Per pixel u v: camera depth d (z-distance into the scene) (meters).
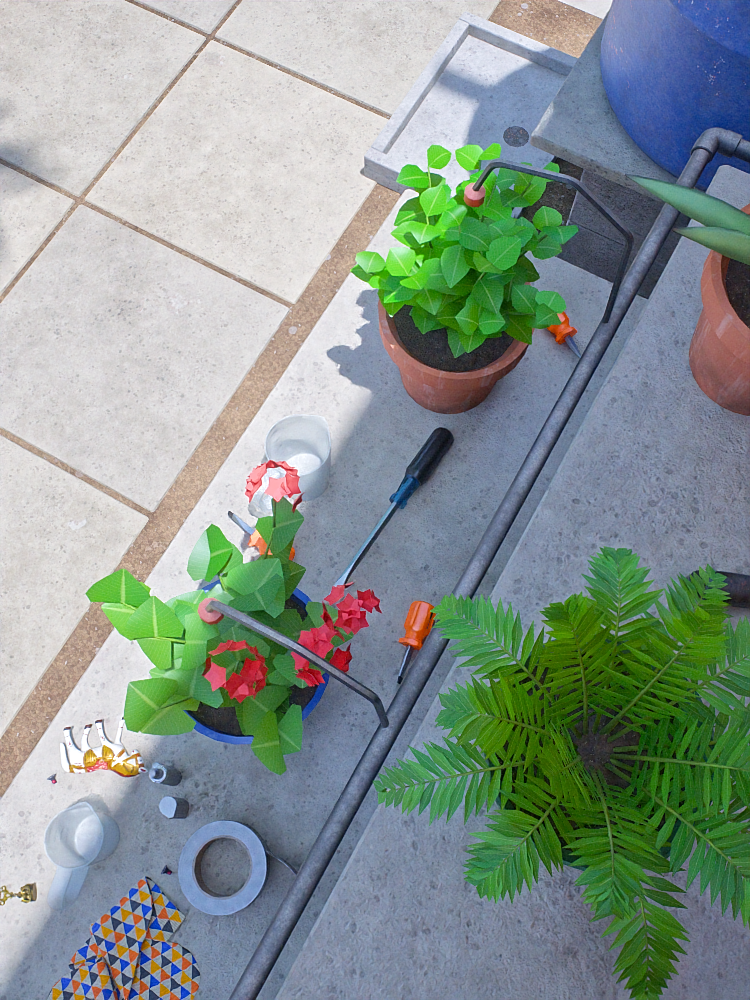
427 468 1.238
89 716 1.159
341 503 1.253
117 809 1.122
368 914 0.809
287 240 2.035
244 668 0.801
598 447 0.955
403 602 1.207
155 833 1.113
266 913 1.084
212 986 1.058
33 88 2.175
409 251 0.986
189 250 2.026
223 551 0.914
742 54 1.299
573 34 2.233
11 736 1.687
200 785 1.132
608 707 0.738
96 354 1.942
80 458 1.864
